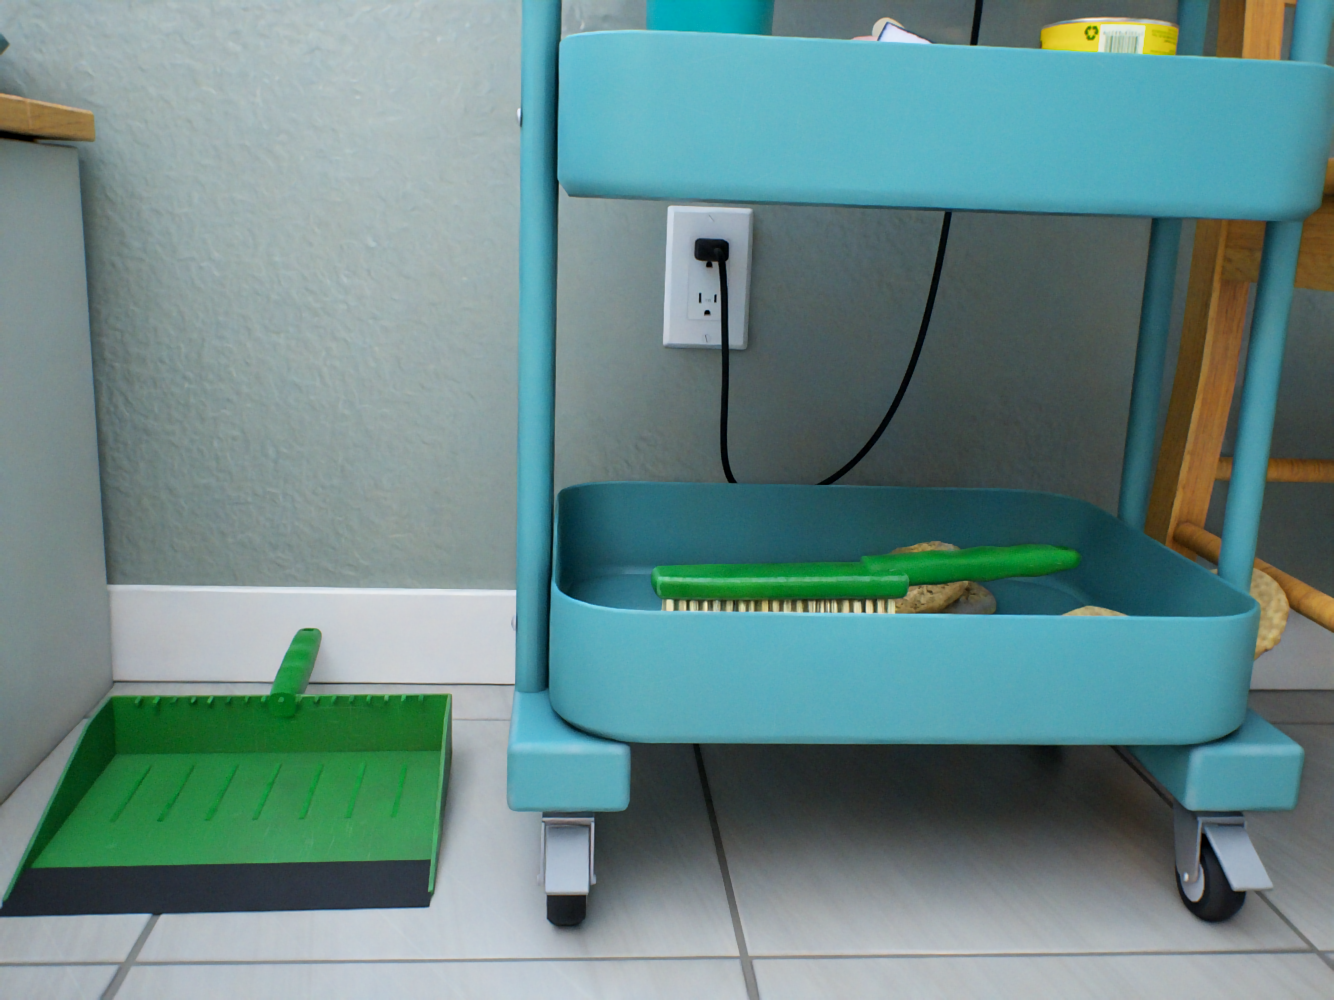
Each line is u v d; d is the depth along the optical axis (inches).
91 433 39.29
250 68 38.46
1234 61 24.70
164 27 38.02
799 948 28.29
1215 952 28.87
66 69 38.09
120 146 38.70
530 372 28.23
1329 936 29.58
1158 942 29.06
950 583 35.30
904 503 39.66
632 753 38.07
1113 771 38.04
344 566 42.20
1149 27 27.67
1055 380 42.52
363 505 41.77
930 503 39.72
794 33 39.37
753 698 27.00
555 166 27.56
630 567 39.41
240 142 38.92
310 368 40.63
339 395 40.90
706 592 30.92
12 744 34.05
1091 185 25.04
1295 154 25.26
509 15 38.65
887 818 34.55
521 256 27.84
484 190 39.77
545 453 28.77
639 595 37.16
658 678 26.74
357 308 40.31
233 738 36.71
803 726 27.23
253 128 38.86
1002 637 27.09
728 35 23.94
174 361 40.27
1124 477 36.33
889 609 31.98
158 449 40.87
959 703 27.37
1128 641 27.33
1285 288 29.05
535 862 31.60
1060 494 39.33
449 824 33.36
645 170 24.39
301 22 38.27
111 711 36.00
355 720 36.98
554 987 26.55
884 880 31.32
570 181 25.42
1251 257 35.18
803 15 39.27
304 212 39.53
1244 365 42.88
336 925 28.57
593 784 27.35
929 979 27.32
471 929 28.61
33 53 37.92
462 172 39.60
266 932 28.20
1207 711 27.89
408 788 34.95
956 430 42.66
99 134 38.57
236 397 40.67
